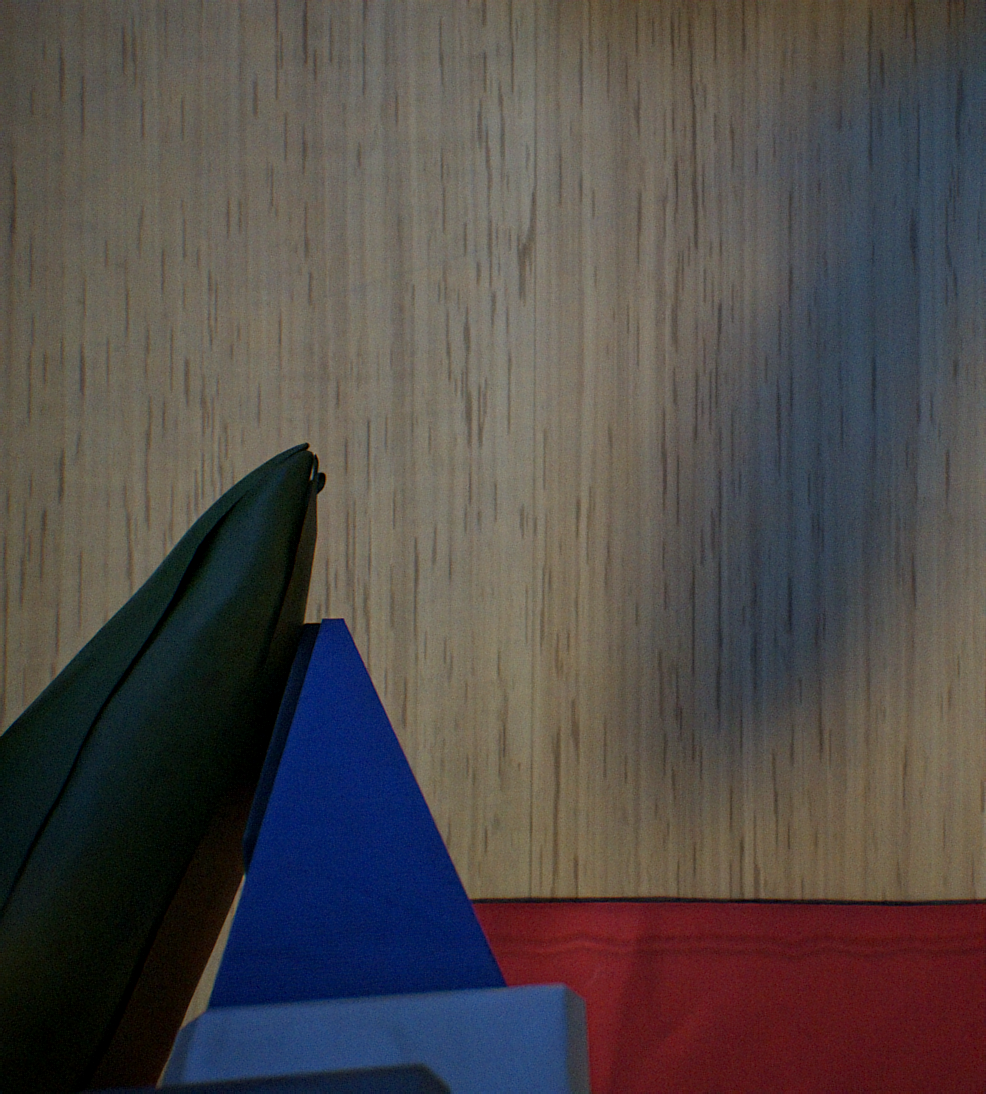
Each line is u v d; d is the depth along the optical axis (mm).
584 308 223
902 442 232
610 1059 219
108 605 209
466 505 219
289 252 215
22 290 208
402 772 105
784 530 228
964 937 230
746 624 226
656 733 223
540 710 220
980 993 231
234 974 84
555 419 221
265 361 214
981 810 232
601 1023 219
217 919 118
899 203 233
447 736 217
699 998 222
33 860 107
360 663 120
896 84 233
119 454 210
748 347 227
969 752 232
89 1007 106
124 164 211
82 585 208
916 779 231
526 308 221
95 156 210
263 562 121
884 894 229
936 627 232
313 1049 76
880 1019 227
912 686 231
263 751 119
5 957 104
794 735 227
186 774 113
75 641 208
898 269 232
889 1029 228
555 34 223
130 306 211
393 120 218
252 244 214
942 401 233
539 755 220
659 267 225
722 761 225
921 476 232
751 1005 224
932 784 231
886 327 232
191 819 113
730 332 227
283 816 99
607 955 220
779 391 228
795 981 225
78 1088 106
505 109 221
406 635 216
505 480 220
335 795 102
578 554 221
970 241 235
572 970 219
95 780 110
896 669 230
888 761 230
